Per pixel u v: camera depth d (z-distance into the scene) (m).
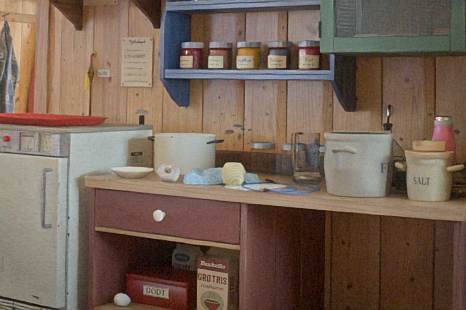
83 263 2.892
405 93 2.852
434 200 2.314
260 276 2.580
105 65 3.527
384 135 2.424
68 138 2.861
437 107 2.790
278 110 3.095
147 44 3.416
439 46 2.467
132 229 2.741
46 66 3.675
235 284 2.707
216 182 2.683
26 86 6.647
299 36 3.076
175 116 3.324
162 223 2.682
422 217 2.232
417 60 2.840
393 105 2.870
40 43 3.704
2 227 2.932
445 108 2.776
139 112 3.299
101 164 2.993
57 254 2.794
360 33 2.894
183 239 2.641
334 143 2.444
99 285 2.831
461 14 2.440
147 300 2.849
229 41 3.227
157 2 3.381
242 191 2.523
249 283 2.526
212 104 3.241
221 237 2.567
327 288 2.937
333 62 2.809
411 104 2.837
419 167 2.332
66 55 3.642
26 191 2.886
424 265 2.764
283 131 3.081
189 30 3.308
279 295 2.672
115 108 3.480
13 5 6.567
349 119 2.948
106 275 2.863
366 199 2.367
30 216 2.867
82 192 2.906
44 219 2.789
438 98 2.791
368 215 2.880
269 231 2.634
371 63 2.925
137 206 2.738
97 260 2.829
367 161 2.400
